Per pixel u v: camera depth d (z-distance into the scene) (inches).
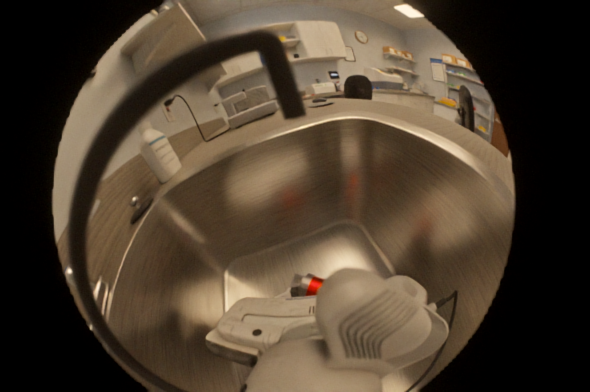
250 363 2.01
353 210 9.47
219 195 7.22
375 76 52.02
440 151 2.30
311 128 6.20
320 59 50.83
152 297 3.31
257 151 6.36
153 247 4.77
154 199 6.23
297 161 7.08
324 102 11.01
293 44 44.22
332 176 8.05
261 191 7.65
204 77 29.25
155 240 5.08
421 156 3.19
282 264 9.31
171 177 8.78
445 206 2.57
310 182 7.98
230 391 2.18
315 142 6.66
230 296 8.23
